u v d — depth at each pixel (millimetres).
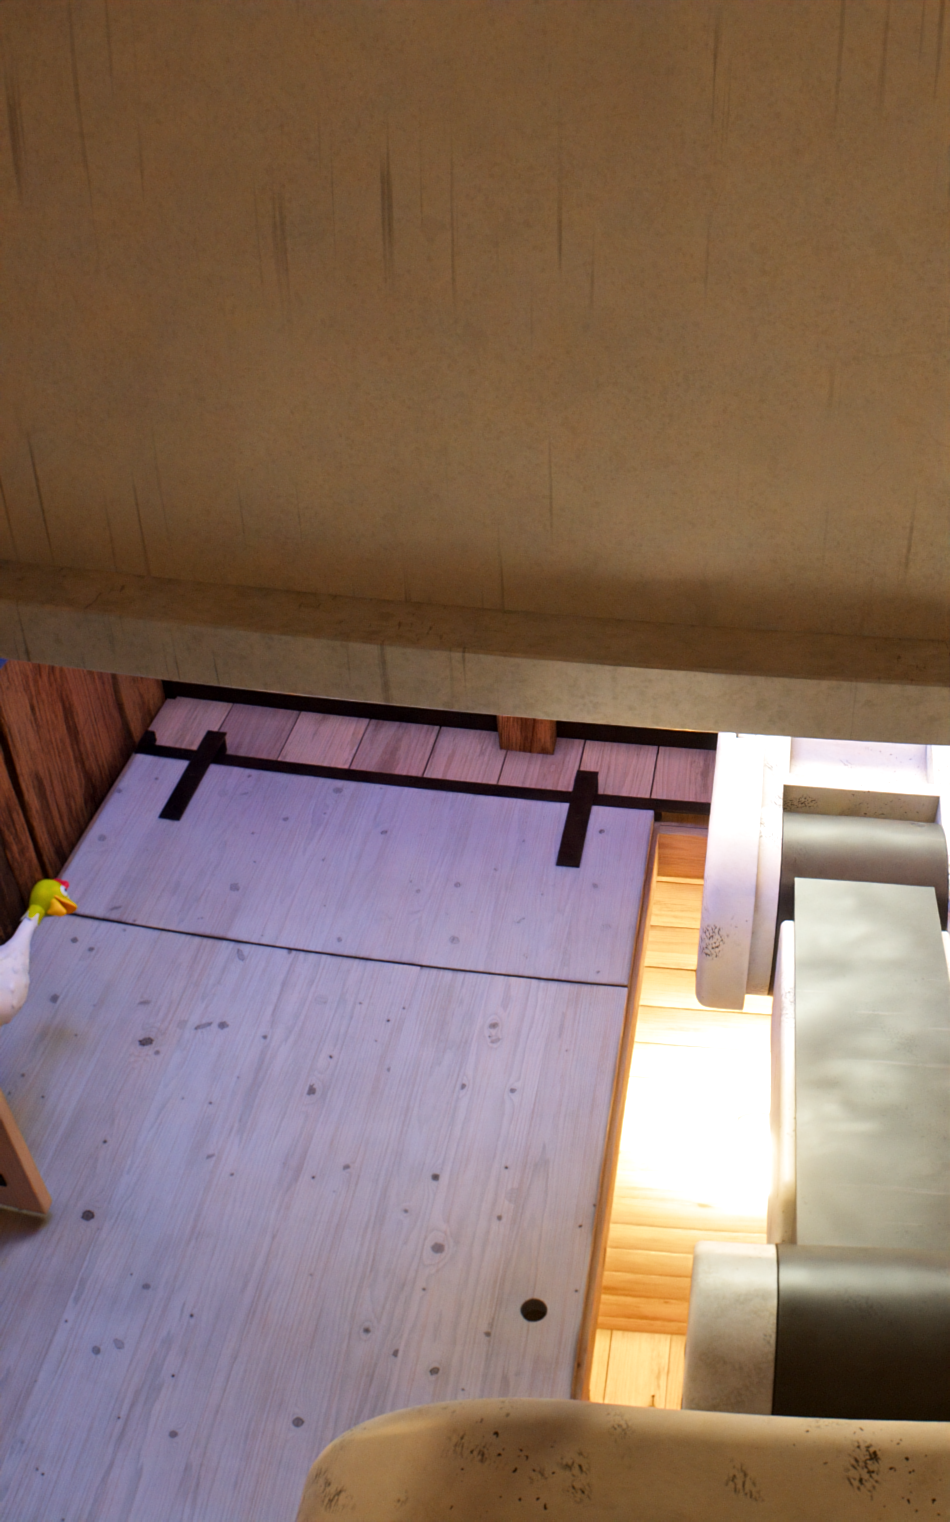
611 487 665
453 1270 1557
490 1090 1824
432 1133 1745
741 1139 3033
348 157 596
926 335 630
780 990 818
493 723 2614
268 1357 1406
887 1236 609
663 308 626
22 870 2013
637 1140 3137
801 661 674
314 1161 1675
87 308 626
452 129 591
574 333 631
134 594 672
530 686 668
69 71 578
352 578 688
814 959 833
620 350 635
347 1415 1356
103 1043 1791
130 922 2011
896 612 693
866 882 925
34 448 659
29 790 2049
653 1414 452
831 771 1062
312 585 691
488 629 677
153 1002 1876
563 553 680
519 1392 1416
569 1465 426
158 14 568
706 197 604
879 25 571
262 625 661
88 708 2266
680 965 2861
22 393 646
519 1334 1487
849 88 583
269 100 585
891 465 658
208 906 2068
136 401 647
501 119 589
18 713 2015
